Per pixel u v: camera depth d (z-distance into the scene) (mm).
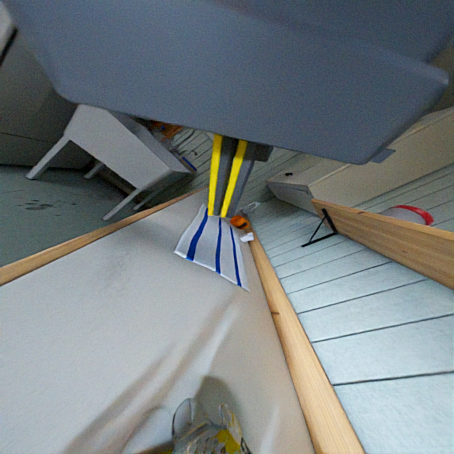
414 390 253
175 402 155
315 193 714
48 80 629
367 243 502
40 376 108
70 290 153
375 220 370
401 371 276
